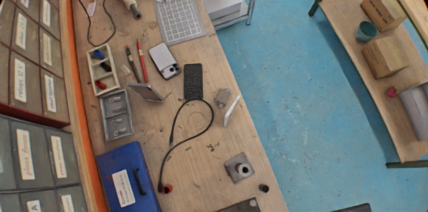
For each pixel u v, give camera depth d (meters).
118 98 0.745
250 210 0.642
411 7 0.883
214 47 0.803
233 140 0.711
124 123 0.735
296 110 1.623
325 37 1.779
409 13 0.902
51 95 0.375
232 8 1.637
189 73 0.770
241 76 1.711
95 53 0.774
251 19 1.756
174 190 0.677
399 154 1.322
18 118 0.306
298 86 1.672
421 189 1.413
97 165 0.666
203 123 0.729
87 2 0.890
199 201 0.665
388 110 1.404
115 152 0.673
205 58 0.792
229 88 0.741
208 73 0.776
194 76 0.766
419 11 0.878
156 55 0.788
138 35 0.830
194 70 0.772
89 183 0.394
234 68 1.731
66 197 0.325
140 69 0.790
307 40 1.776
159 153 0.709
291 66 1.718
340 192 1.456
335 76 1.684
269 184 0.671
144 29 0.836
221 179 0.680
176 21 0.835
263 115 1.623
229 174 0.683
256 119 1.617
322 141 1.556
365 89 1.646
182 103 0.750
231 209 0.645
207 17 0.839
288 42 1.776
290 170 1.512
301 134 1.575
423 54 1.715
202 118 0.734
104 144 0.723
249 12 1.652
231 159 0.689
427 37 0.841
